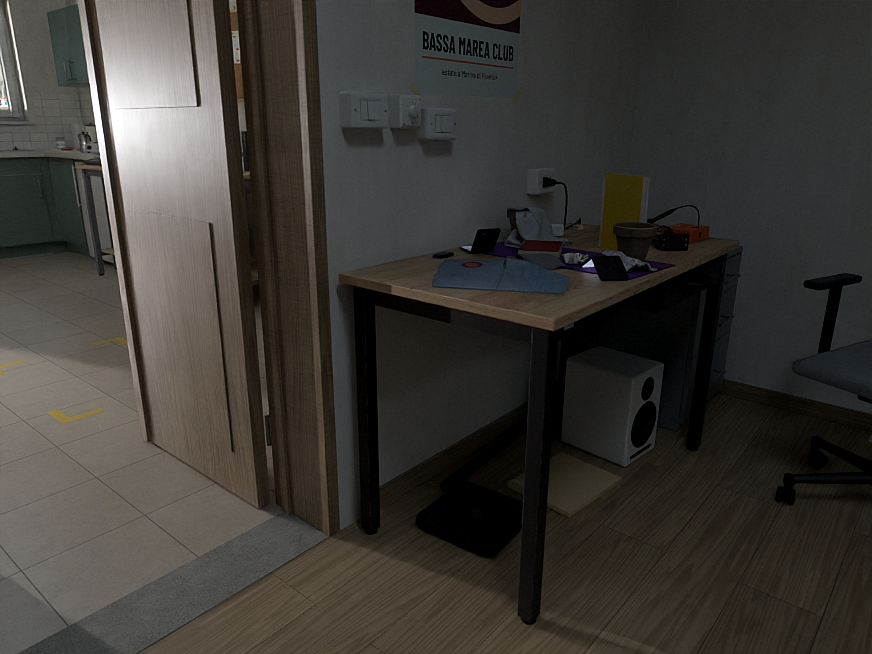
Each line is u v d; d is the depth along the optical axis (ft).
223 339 6.031
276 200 5.320
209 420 6.552
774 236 8.291
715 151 8.522
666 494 6.652
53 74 19.650
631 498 6.577
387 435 6.296
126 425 8.139
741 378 8.967
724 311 8.349
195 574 5.426
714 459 7.360
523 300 4.454
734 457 7.406
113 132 6.524
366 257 5.599
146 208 6.433
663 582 5.362
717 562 5.612
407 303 4.989
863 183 7.548
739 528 6.091
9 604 5.086
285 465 6.102
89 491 6.665
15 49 18.865
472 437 7.425
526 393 8.289
